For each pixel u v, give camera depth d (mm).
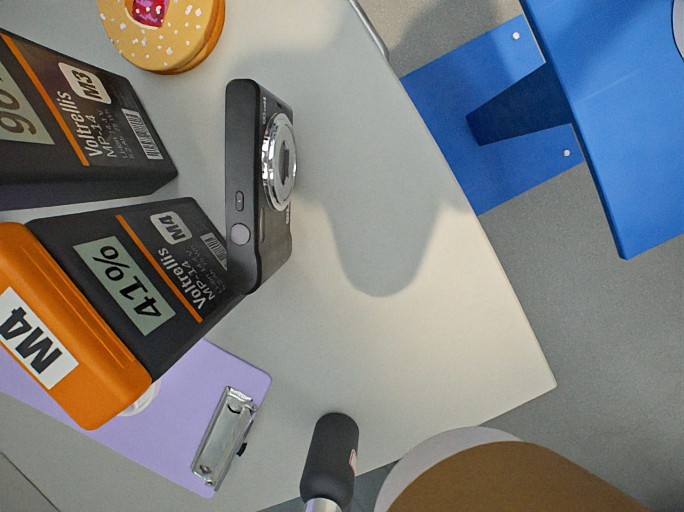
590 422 1167
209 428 235
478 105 935
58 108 127
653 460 1185
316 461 183
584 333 1085
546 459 50
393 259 198
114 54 183
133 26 164
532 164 960
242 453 239
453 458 56
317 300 209
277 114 151
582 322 1076
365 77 176
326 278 205
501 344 206
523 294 1071
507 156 962
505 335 204
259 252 148
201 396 232
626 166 277
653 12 247
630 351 1086
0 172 97
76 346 90
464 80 921
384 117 180
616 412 1148
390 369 216
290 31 173
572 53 260
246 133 133
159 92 186
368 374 218
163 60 167
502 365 209
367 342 213
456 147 970
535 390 212
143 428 246
